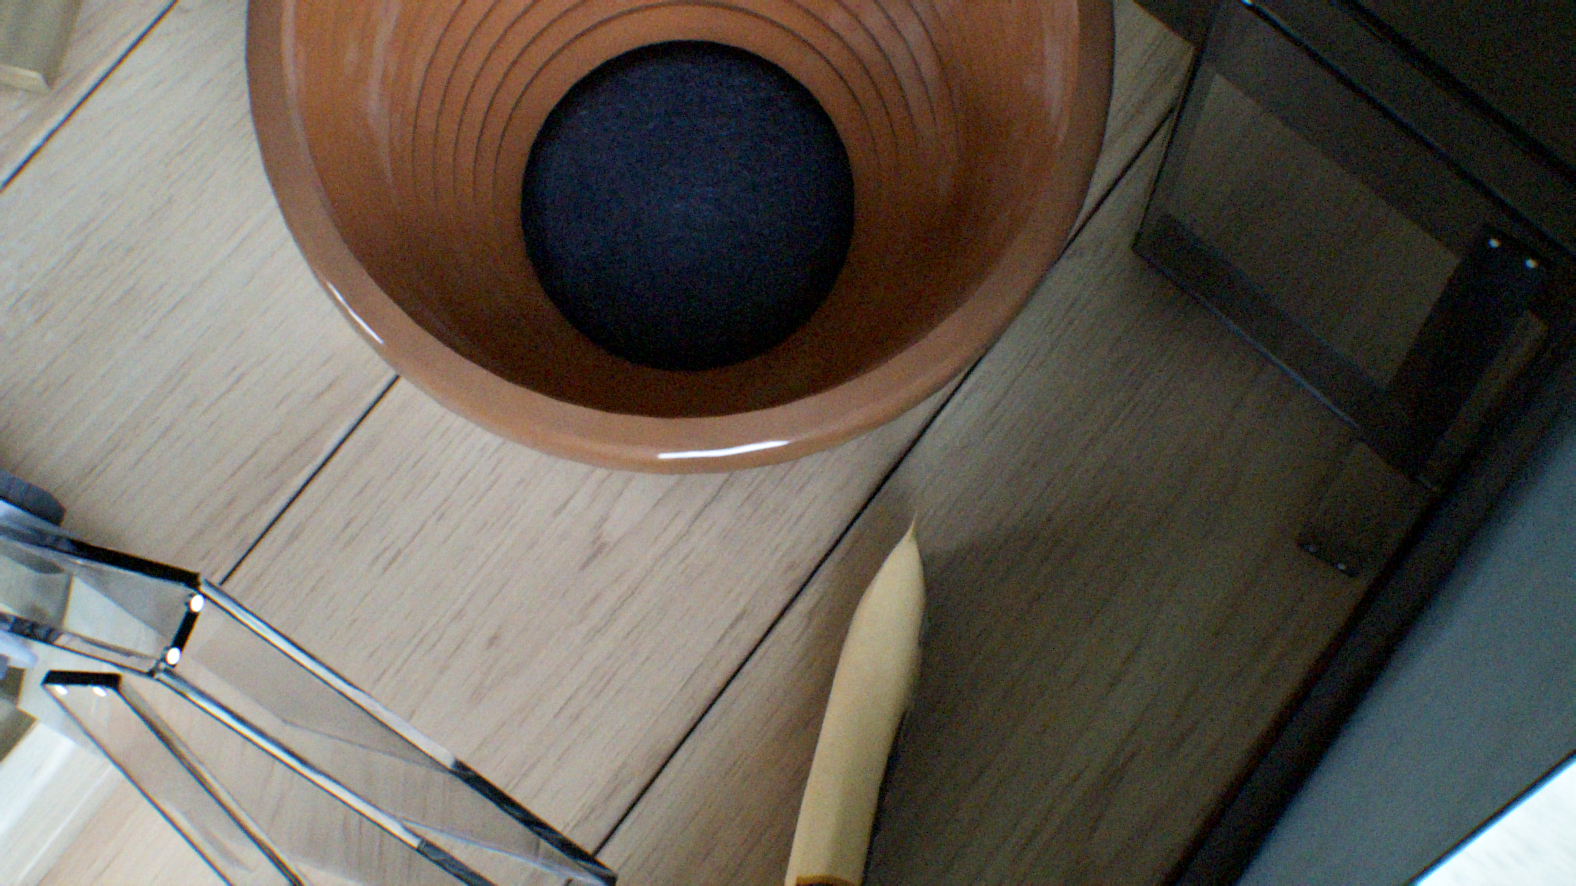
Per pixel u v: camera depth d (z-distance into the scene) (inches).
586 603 35.65
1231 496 36.32
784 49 36.91
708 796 34.84
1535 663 16.18
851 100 36.57
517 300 35.24
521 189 36.38
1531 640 17.48
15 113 37.82
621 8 36.73
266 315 36.90
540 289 35.85
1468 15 44.78
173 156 37.65
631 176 36.00
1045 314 37.13
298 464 36.21
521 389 29.91
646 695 35.26
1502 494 36.61
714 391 34.61
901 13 35.64
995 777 35.00
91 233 37.24
